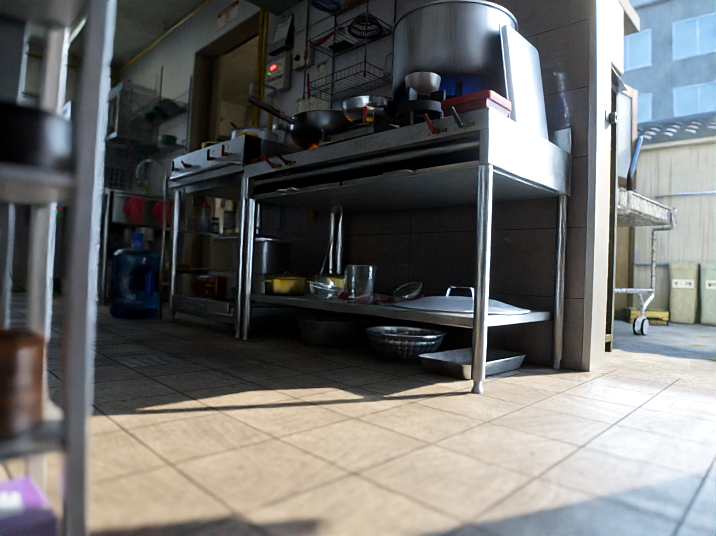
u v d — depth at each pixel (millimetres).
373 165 1594
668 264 4046
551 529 569
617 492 674
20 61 591
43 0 536
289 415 1002
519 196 1705
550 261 1721
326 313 2484
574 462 789
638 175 4282
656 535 554
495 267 1875
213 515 574
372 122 1531
